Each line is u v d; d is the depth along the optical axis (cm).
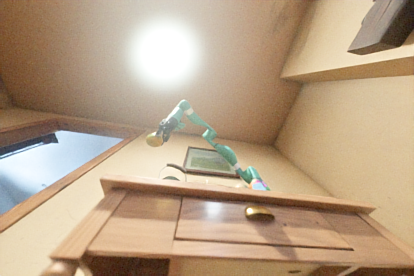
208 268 27.5
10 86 150.2
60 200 62.9
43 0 117.4
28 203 57.4
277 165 140.9
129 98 160.3
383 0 59.2
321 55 100.1
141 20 125.8
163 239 20.6
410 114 73.6
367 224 31.3
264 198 31.1
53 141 162.3
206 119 176.3
